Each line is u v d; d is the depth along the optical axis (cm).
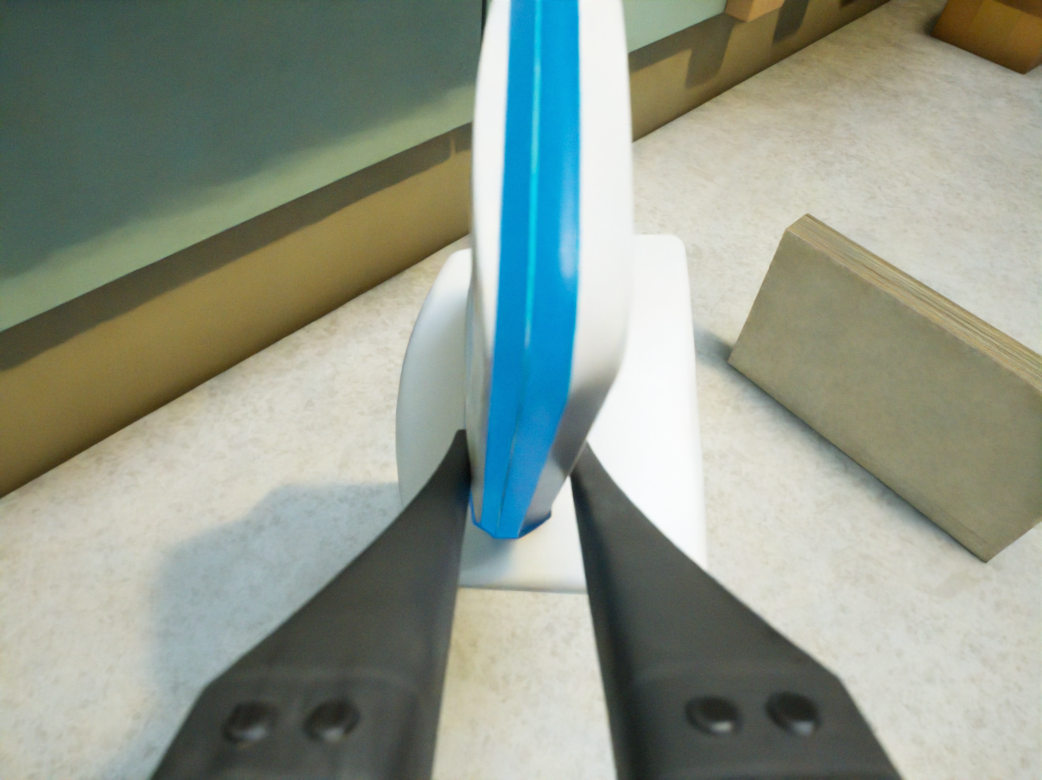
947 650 32.0
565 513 15.2
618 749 6.7
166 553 32.0
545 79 7.6
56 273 27.3
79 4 22.7
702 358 43.4
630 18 46.6
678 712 6.0
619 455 15.6
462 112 39.6
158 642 29.3
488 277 7.2
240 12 26.9
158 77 26.0
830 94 70.2
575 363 7.3
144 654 29.0
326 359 40.8
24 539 31.8
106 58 24.3
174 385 38.0
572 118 7.4
